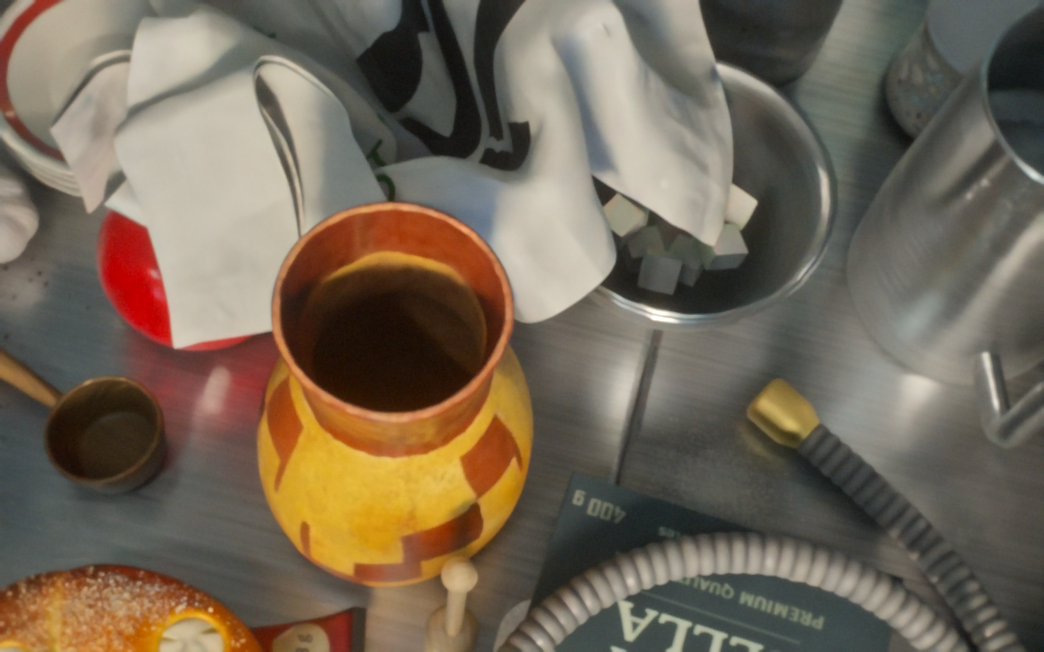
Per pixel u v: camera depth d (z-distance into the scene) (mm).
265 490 627
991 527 691
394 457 553
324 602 659
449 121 685
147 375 693
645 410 702
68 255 712
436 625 632
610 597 615
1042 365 722
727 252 695
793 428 681
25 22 717
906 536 669
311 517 593
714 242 691
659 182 648
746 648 625
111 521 667
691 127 664
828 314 725
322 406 528
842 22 788
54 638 571
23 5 717
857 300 718
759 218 726
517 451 596
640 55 638
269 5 717
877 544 685
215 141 582
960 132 603
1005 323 655
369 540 591
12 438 678
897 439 704
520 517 679
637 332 716
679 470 692
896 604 620
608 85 631
